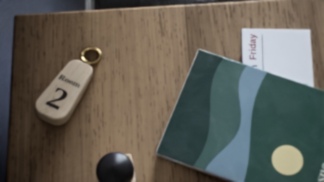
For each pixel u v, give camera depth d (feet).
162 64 2.065
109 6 5.236
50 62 2.077
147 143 1.953
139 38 2.106
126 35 2.112
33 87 2.041
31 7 2.849
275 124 1.934
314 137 1.915
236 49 2.081
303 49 2.068
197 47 2.088
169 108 2.000
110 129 1.975
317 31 2.102
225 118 1.946
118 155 1.695
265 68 2.042
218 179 1.901
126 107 2.004
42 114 1.917
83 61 2.053
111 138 1.962
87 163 1.931
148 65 2.064
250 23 2.121
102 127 1.978
